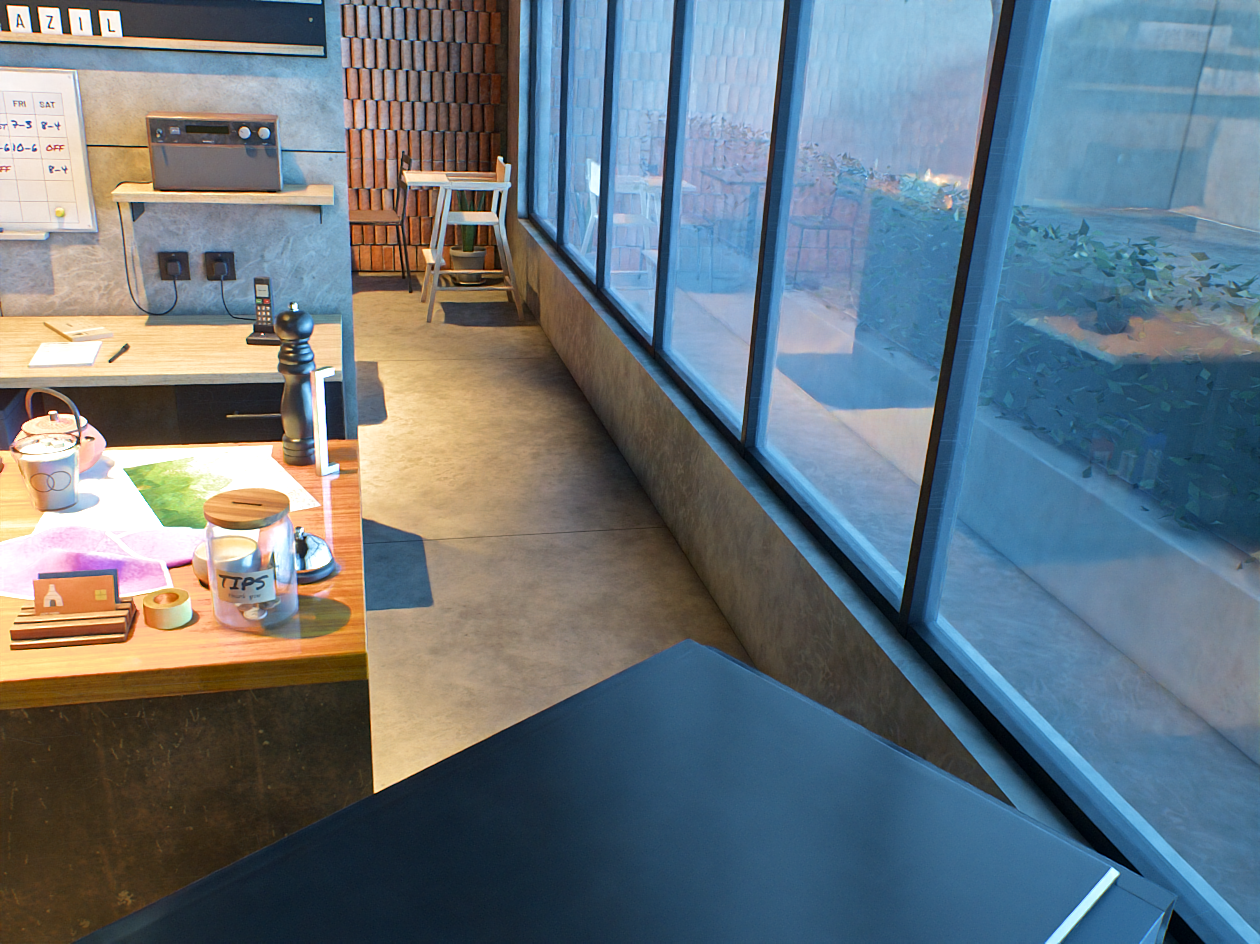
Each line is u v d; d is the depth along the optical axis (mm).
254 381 2856
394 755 2605
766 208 3006
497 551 3628
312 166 3249
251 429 2927
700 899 816
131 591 1361
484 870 832
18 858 1277
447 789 917
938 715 2085
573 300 5353
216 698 1257
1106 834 1732
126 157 3125
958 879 849
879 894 830
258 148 3024
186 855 1328
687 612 3315
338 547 1504
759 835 884
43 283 3202
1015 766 1949
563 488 4145
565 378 5423
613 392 4604
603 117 4850
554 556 3616
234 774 1300
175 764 1277
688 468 3601
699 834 882
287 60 3125
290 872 820
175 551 1457
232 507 1267
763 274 3061
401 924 779
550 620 3229
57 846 1283
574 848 859
